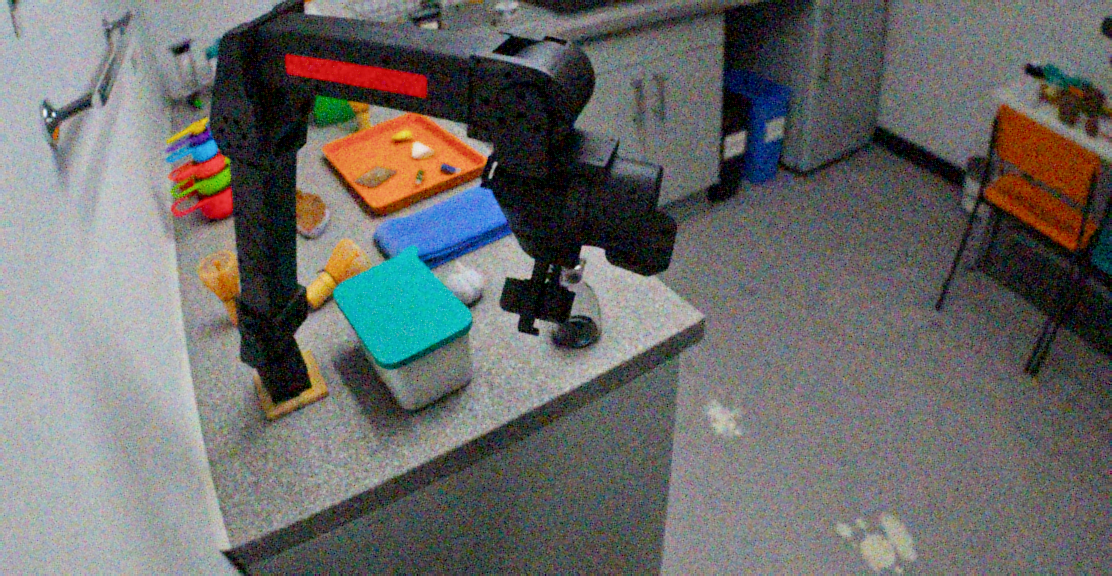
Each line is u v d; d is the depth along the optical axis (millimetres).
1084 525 1270
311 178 1184
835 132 2794
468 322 688
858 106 2811
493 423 692
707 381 1932
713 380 1933
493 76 397
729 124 2487
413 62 411
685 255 2440
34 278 338
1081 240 1510
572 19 1887
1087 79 1876
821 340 2022
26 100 389
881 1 2553
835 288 2221
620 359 757
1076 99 1606
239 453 664
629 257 502
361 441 678
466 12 2068
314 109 1351
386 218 1042
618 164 440
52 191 428
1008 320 1985
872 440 1678
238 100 450
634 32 1986
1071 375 1723
